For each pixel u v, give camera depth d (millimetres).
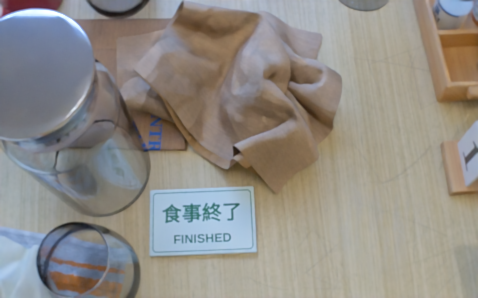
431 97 660
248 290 581
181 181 624
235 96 614
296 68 621
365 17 700
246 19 632
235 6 706
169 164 631
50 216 610
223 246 593
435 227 603
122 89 642
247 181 623
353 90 663
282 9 704
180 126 618
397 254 593
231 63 648
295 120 584
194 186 622
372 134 643
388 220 607
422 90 663
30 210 612
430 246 596
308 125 626
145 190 620
